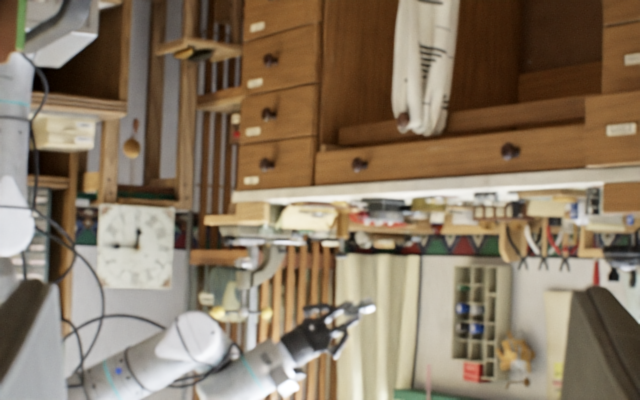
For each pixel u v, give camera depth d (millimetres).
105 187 3339
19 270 3434
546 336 2939
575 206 2211
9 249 2307
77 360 3751
